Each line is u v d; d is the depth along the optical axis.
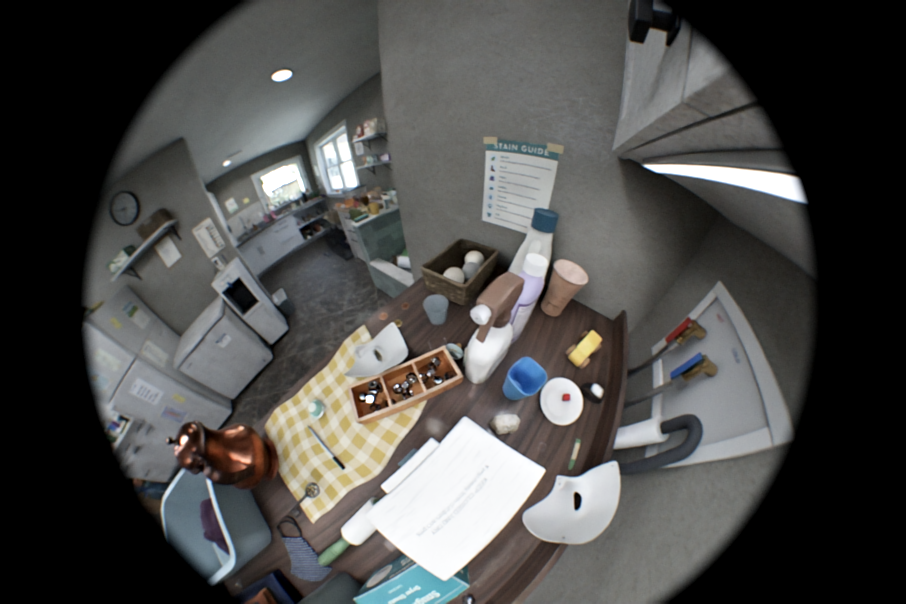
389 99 0.400
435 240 0.810
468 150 0.439
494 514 0.117
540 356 0.408
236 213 1.792
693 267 0.184
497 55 0.170
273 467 0.180
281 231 2.594
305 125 1.458
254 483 0.108
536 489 0.205
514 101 0.261
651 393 0.194
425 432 0.302
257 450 0.158
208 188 0.996
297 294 2.093
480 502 0.130
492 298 0.188
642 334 0.359
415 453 0.195
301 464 0.215
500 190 0.477
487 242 0.641
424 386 0.365
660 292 0.304
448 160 0.501
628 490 0.114
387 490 0.139
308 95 0.707
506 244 0.595
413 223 0.825
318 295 2.052
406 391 0.337
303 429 0.273
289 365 1.350
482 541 0.091
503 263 0.656
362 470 0.236
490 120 0.335
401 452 0.272
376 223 1.594
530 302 0.314
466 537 0.096
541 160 0.344
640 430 0.162
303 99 0.733
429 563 0.068
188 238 0.465
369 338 0.456
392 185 1.778
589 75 0.114
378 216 1.561
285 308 1.718
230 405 0.848
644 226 0.264
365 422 0.290
